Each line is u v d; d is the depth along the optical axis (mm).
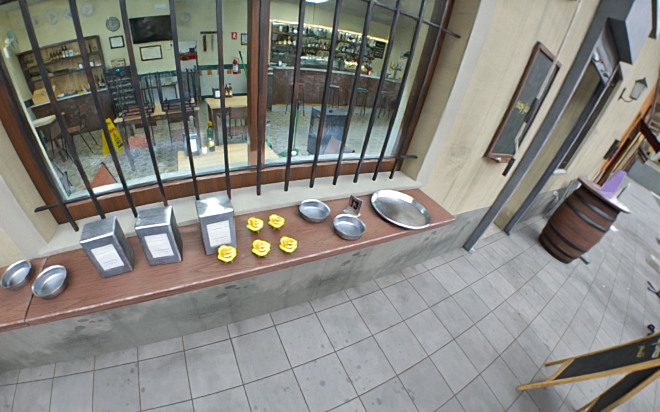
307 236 789
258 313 1507
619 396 567
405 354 1357
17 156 539
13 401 932
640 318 1399
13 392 967
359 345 1407
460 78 754
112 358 1240
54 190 602
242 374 1257
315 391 1203
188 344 1362
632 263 2195
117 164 640
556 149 1633
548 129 1150
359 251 1411
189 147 694
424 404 1127
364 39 606
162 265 667
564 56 789
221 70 568
